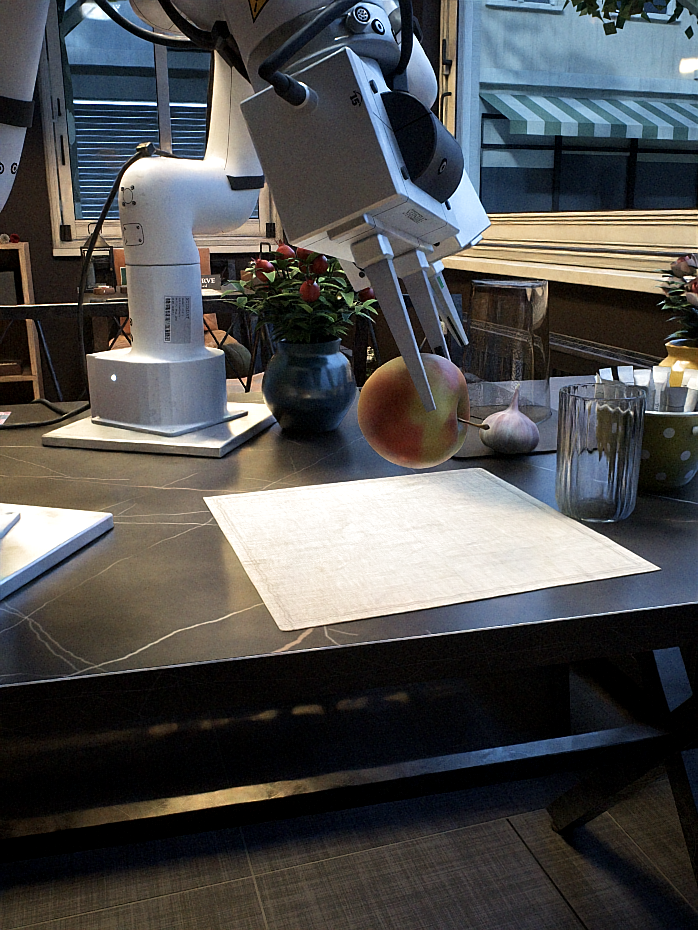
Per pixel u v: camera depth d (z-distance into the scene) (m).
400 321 0.400
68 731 1.666
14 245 3.420
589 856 1.328
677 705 1.033
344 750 1.604
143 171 0.858
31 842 0.855
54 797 1.472
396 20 0.706
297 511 0.686
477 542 0.619
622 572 0.564
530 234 2.221
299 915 1.217
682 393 0.688
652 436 0.702
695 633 0.527
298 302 0.890
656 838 1.365
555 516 0.672
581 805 1.273
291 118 0.371
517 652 0.499
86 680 0.440
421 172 0.391
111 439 0.874
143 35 0.555
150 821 0.881
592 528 0.648
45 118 3.688
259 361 3.582
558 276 1.919
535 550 0.602
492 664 0.497
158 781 1.516
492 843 1.359
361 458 0.844
